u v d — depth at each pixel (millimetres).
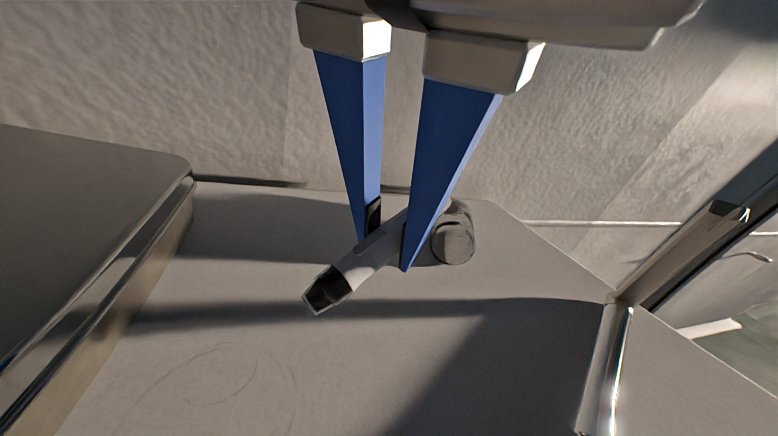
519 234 361
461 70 84
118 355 135
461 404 155
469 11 68
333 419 133
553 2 60
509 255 307
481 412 155
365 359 160
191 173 187
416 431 138
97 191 142
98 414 118
